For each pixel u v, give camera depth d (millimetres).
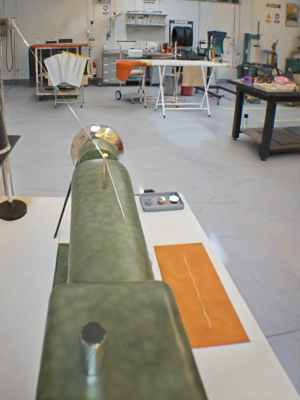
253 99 5294
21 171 2588
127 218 261
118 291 166
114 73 7339
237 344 326
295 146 2616
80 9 7613
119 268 196
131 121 4211
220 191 2129
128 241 228
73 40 7819
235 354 312
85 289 169
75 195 322
